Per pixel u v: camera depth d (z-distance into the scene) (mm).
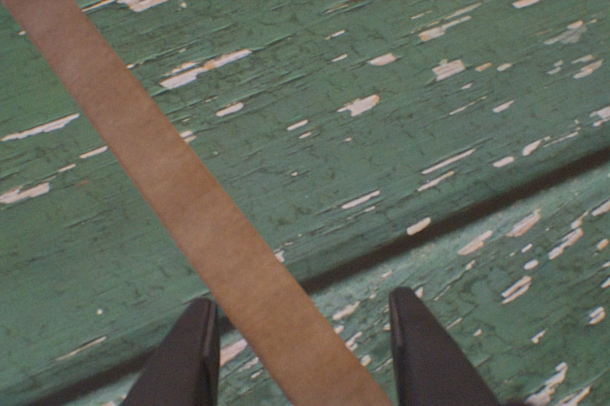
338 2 577
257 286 291
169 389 251
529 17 571
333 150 531
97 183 522
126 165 313
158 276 497
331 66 556
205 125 538
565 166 526
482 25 569
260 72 554
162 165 309
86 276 498
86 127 538
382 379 472
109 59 324
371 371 474
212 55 560
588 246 504
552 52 560
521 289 493
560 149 531
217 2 577
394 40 564
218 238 298
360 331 484
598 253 502
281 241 506
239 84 551
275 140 534
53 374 474
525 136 534
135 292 494
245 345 481
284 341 285
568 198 517
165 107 544
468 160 528
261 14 573
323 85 550
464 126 537
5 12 575
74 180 523
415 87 549
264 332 287
